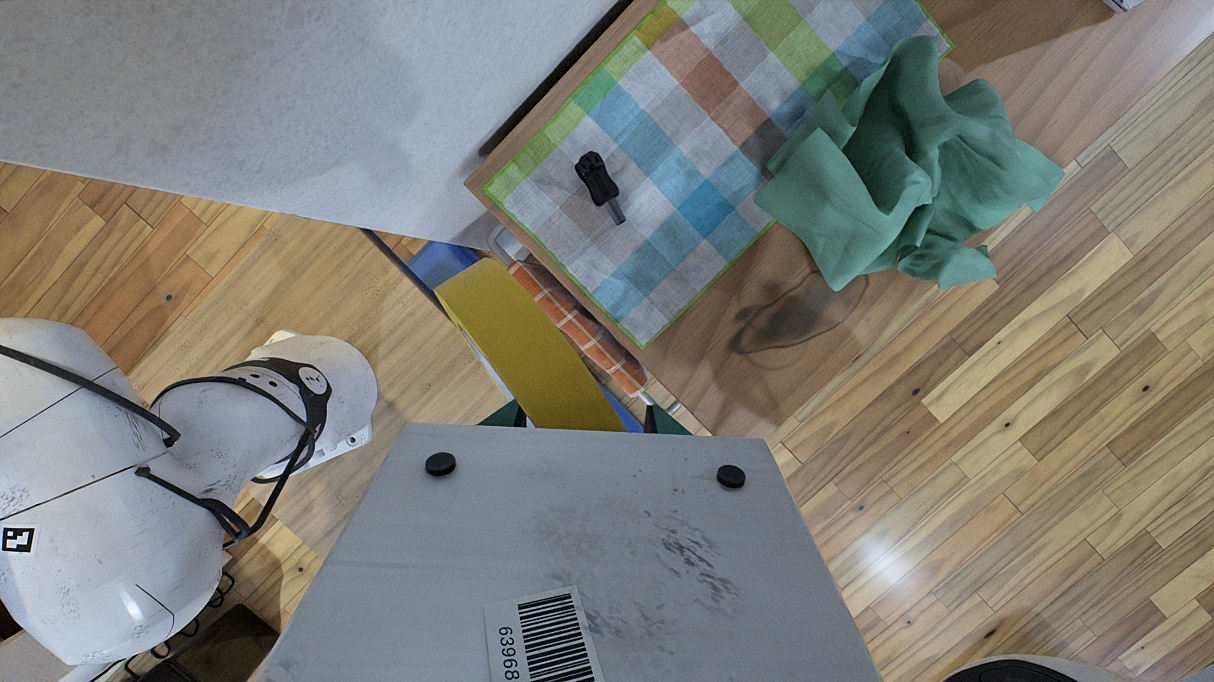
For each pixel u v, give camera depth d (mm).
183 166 264
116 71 203
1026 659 190
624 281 555
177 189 273
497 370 155
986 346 1405
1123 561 1503
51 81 188
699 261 553
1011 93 532
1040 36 524
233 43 232
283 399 539
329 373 632
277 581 1487
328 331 697
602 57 523
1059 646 1542
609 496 105
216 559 411
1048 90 532
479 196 542
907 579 1505
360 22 281
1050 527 1485
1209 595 1521
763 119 532
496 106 504
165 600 366
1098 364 1416
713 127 533
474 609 80
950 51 526
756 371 573
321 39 269
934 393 1424
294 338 675
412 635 76
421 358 704
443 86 399
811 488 1461
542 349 157
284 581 1487
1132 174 1342
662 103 529
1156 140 1330
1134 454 1455
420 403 713
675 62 523
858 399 1424
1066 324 1399
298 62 269
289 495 731
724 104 530
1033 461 1455
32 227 1335
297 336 686
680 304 560
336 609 79
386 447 722
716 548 95
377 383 708
